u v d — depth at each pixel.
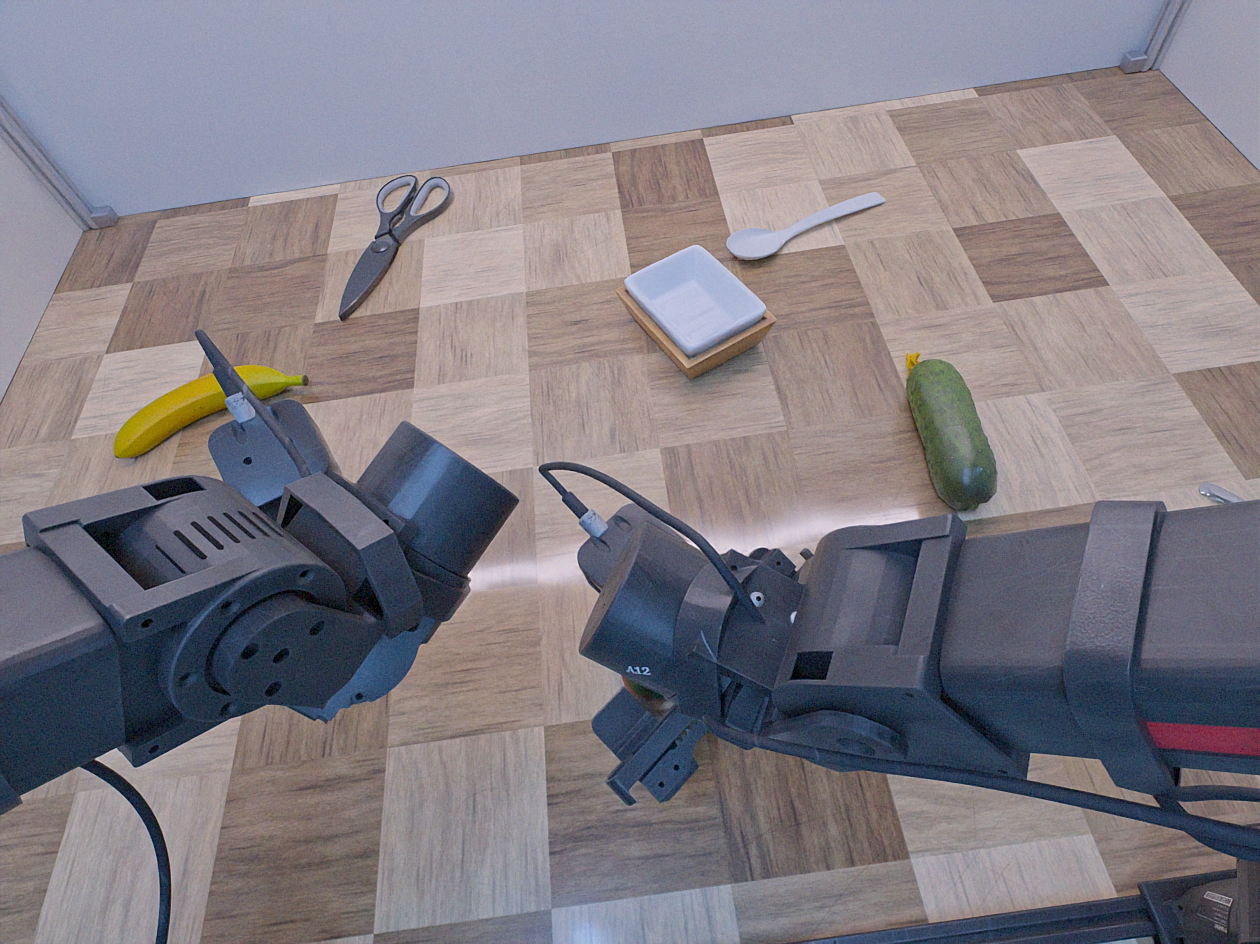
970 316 0.686
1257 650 0.150
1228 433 0.593
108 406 0.722
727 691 0.289
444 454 0.294
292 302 0.783
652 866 0.459
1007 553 0.208
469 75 0.809
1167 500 0.565
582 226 0.810
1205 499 0.562
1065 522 0.562
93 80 0.769
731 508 0.595
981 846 0.449
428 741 0.514
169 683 0.214
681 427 0.645
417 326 0.746
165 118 0.809
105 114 0.799
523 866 0.465
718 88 0.853
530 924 0.447
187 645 0.212
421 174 0.892
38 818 0.509
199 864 0.483
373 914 0.458
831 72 0.852
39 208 0.825
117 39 0.740
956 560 0.220
